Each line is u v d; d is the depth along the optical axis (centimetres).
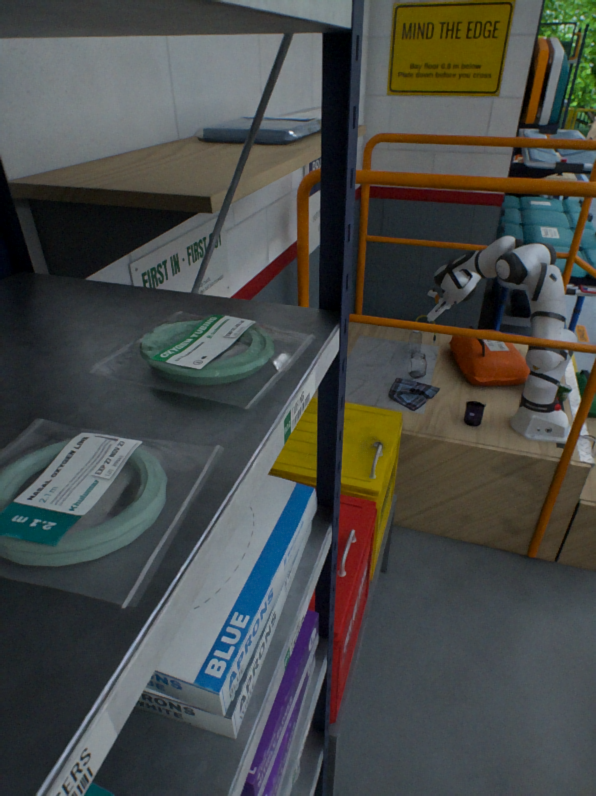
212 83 112.1
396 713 161.7
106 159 82.2
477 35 218.0
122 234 69.5
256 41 128.4
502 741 155.0
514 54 217.8
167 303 58.7
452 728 158.1
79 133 78.4
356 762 150.4
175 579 27.5
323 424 66.1
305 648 74.3
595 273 236.1
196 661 45.9
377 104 243.2
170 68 97.1
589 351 159.7
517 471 192.9
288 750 73.4
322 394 63.6
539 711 162.1
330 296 56.4
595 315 414.1
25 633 24.8
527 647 179.8
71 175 70.7
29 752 20.5
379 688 168.2
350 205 49.1
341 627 103.9
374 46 231.5
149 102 92.9
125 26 34.9
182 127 104.1
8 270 67.8
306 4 30.5
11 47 65.2
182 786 45.1
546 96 245.8
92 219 69.7
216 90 114.2
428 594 197.8
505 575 205.0
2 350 49.2
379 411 165.0
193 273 117.0
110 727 22.9
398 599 196.0
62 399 42.0
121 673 23.5
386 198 264.1
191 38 101.9
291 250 179.7
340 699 125.1
